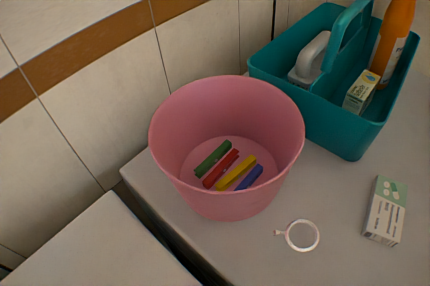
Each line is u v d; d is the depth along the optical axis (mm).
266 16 599
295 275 297
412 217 324
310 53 435
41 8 261
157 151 313
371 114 448
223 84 373
